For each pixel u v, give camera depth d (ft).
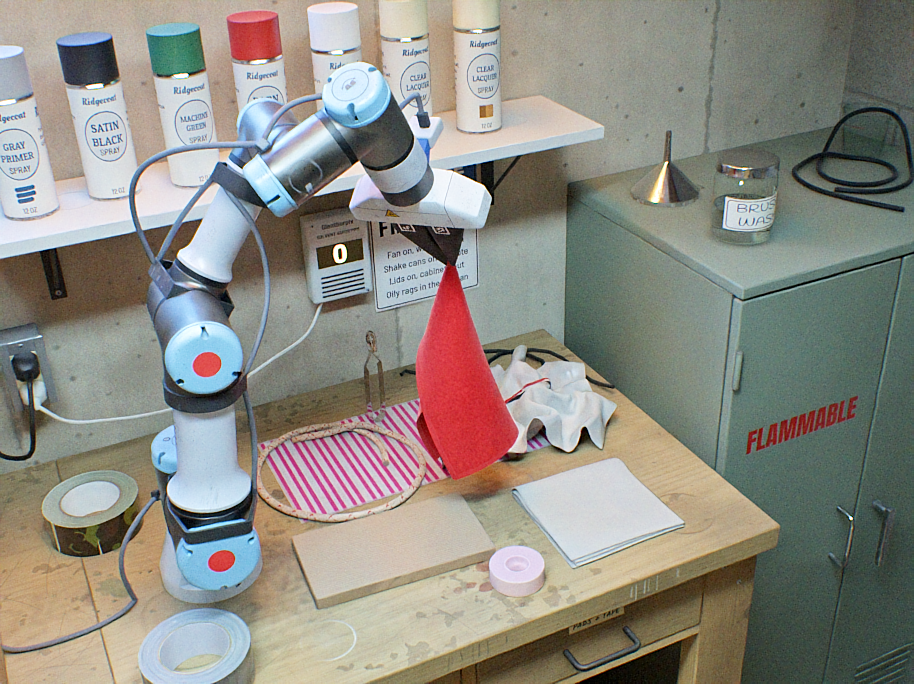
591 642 4.562
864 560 6.132
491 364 5.970
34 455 5.265
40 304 4.949
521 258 6.036
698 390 5.251
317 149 3.327
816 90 6.450
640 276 5.479
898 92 6.166
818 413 5.357
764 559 5.701
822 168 5.985
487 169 5.657
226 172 3.656
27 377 4.695
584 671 4.421
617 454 5.179
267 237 5.301
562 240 6.107
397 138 3.441
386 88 3.320
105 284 5.043
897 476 5.907
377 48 5.121
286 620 4.272
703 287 5.005
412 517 4.714
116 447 5.384
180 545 3.813
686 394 5.357
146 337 5.251
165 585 4.434
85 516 4.638
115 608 4.366
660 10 5.722
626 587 4.398
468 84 4.963
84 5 4.477
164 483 4.135
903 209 5.390
